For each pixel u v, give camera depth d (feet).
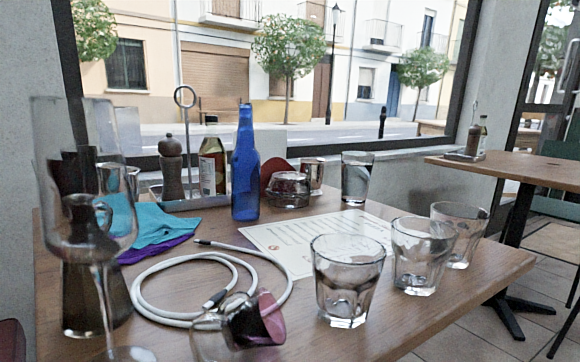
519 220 5.066
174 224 1.967
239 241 1.917
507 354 4.564
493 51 6.209
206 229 2.066
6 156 2.549
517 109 7.375
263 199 2.709
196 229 2.060
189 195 2.569
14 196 2.645
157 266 1.560
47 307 1.274
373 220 2.326
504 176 4.239
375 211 2.528
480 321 5.235
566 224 9.736
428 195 6.270
